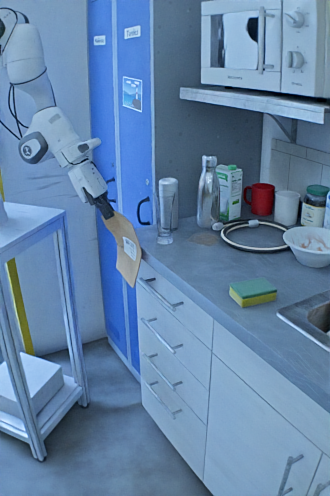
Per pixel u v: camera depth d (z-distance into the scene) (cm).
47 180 188.9
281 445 91.6
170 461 160.4
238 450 109.3
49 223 142.7
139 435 173.0
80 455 162.1
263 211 147.5
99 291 224.2
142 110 139.0
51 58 168.8
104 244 199.5
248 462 105.9
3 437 167.9
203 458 129.9
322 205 126.4
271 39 93.5
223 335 104.1
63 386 178.6
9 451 161.1
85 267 214.9
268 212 148.1
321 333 85.7
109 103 161.2
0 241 126.0
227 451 114.8
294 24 83.5
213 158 129.5
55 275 208.1
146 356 141.6
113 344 222.0
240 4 98.7
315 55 83.9
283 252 121.6
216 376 111.4
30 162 121.1
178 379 132.9
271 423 93.5
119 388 199.5
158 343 140.4
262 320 91.0
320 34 82.3
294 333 86.4
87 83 181.1
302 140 140.9
